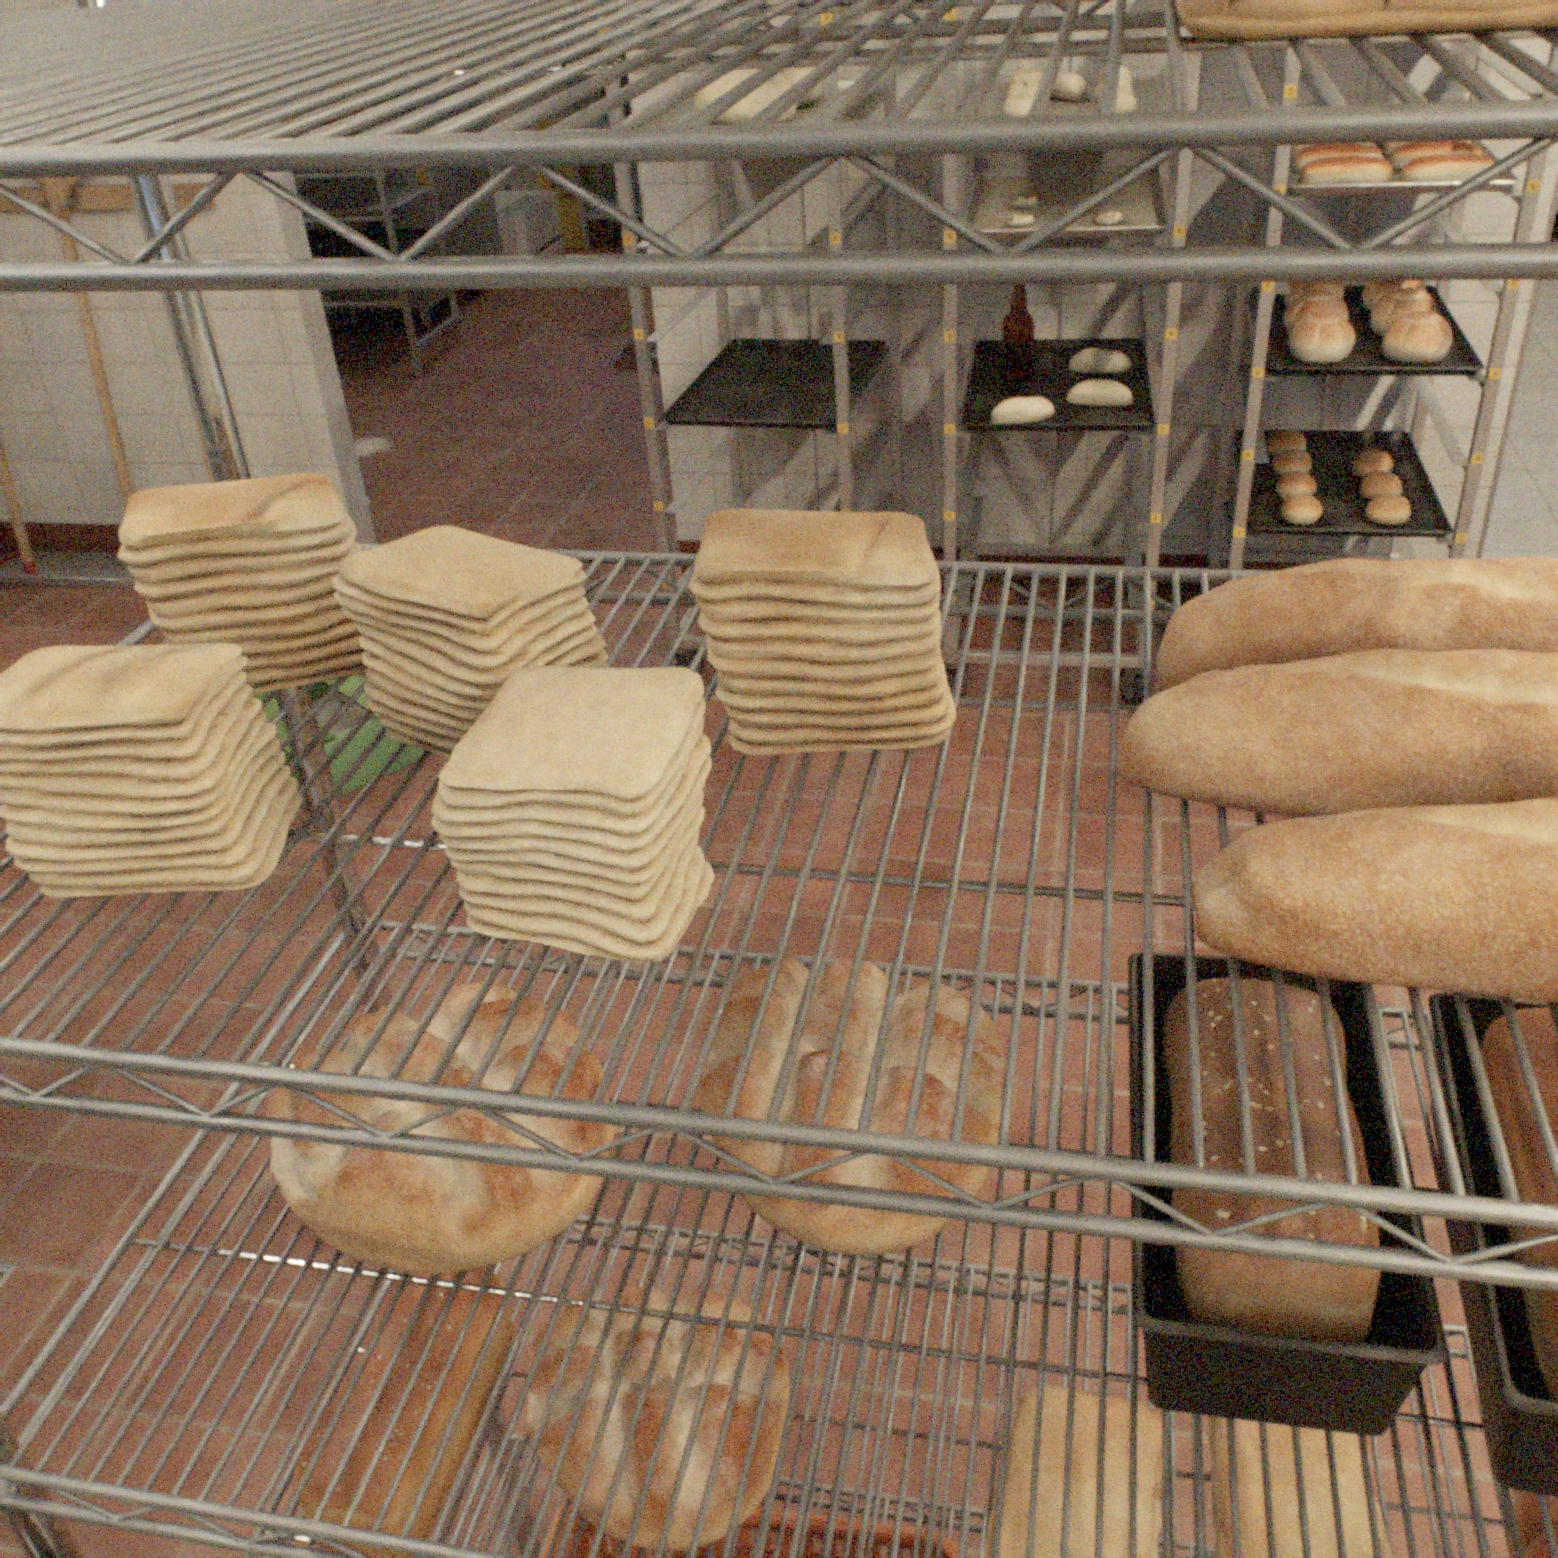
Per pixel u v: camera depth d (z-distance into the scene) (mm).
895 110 357
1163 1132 947
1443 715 638
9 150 391
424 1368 1139
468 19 623
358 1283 2164
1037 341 3547
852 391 3365
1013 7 3253
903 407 3800
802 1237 875
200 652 679
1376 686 650
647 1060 2523
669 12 613
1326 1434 787
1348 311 3250
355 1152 856
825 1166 544
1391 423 3575
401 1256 889
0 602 4308
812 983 605
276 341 4058
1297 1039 881
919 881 660
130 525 784
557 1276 2153
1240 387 3406
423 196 5940
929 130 342
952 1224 2189
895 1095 861
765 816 3128
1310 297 3076
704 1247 2181
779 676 727
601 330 6338
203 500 806
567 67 465
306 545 804
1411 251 336
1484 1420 777
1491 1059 869
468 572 719
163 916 673
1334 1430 783
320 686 3660
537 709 618
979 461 3838
